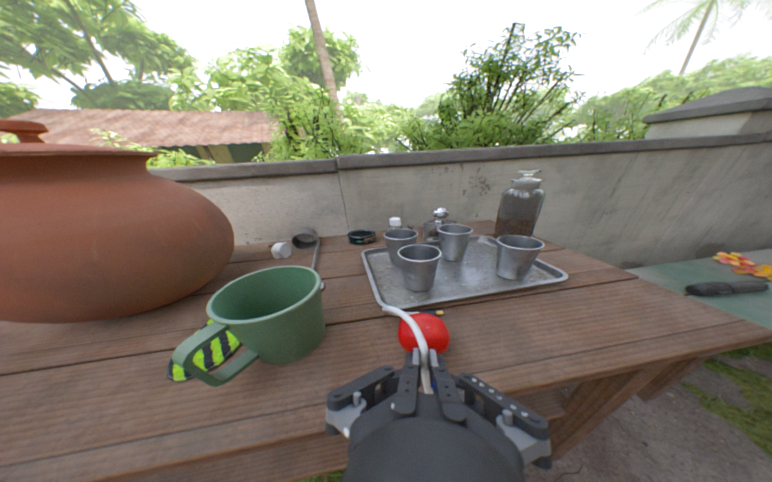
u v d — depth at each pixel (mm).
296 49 10114
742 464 583
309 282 306
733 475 565
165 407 225
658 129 1075
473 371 244
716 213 1099
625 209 985
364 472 75
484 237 586
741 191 1050
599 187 897
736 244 1278
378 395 161
